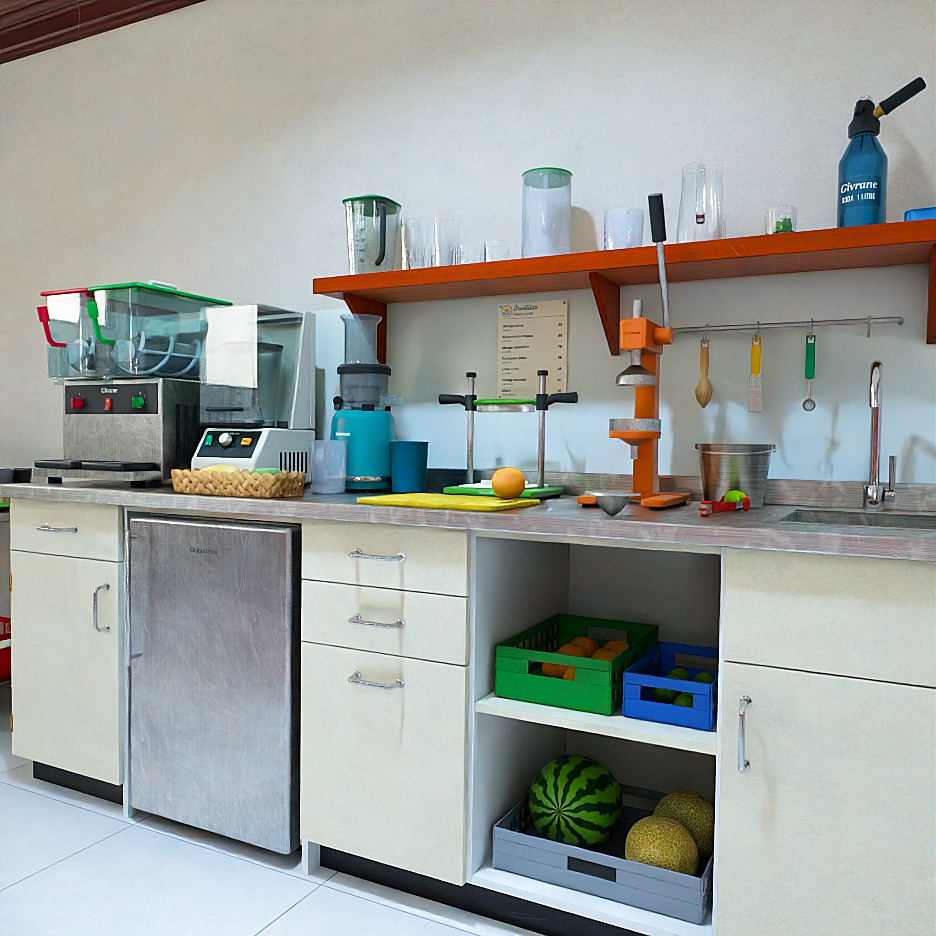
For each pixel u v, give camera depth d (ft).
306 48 8.179
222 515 6.435
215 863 6.297
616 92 6.758
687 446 6.565
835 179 6.029
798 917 4.505
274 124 8.389
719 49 6.377
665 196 6.598
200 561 6.470
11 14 10.083
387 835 5.728
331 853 6.223
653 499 5.590
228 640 6.359
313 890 5.945
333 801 5.934
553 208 7.036
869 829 4.331
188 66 8.905
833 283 6.047
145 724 6.803
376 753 5.752
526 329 7.152
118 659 6.930
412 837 5.634
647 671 5.688
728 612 4.631
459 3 7.392
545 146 7.054
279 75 8.343
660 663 6.010
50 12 9.781
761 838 4.583
